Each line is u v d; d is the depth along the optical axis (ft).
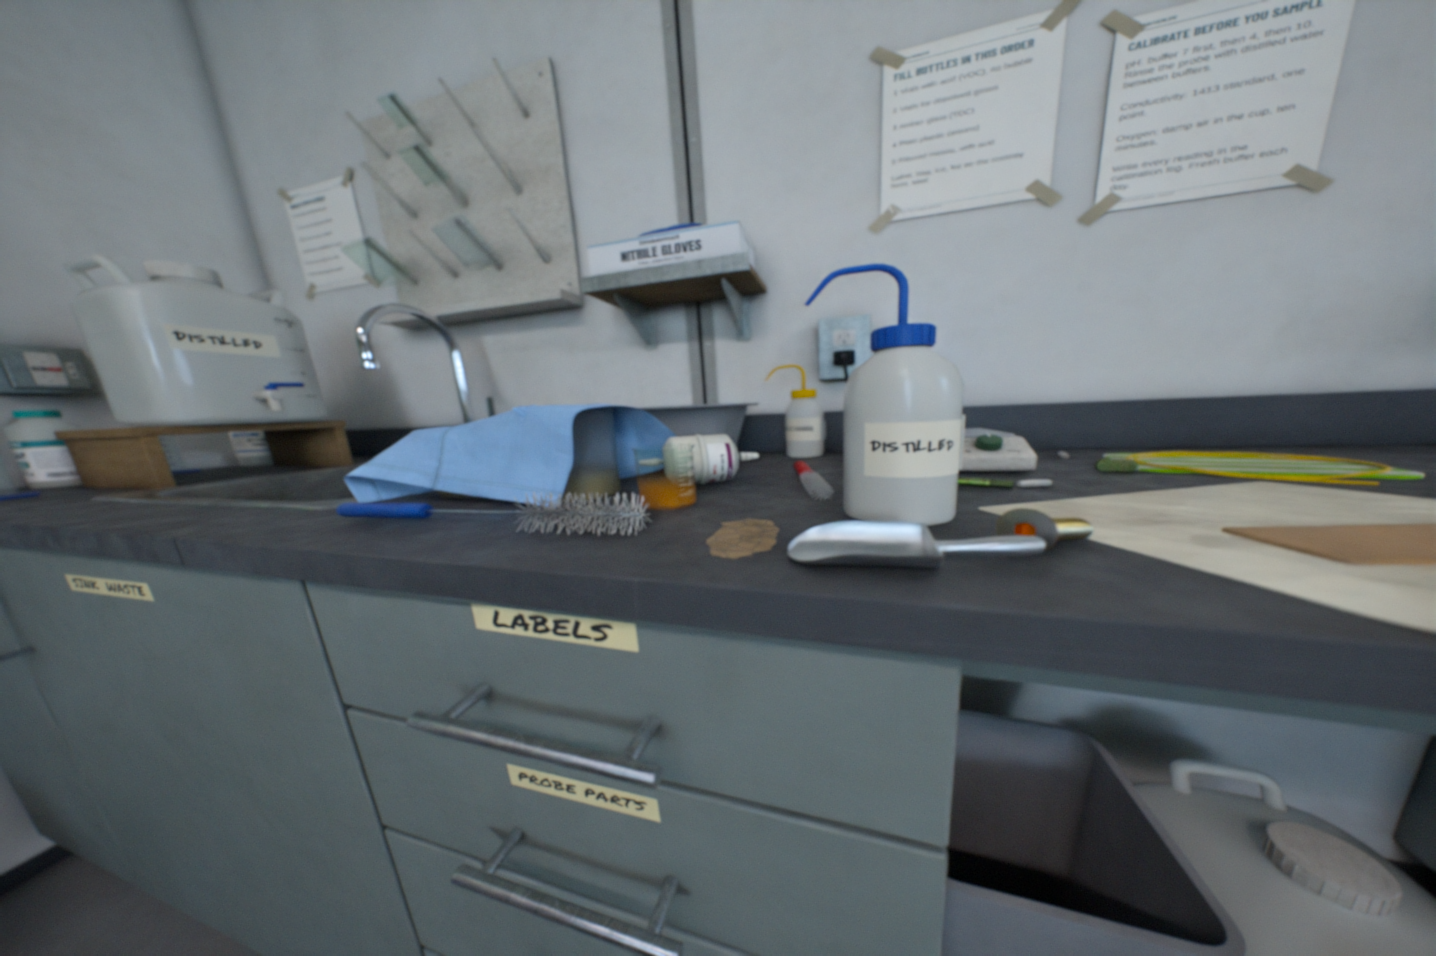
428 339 3.223
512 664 0.957
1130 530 0.847
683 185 2.423
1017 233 2.046
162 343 2.039
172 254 3.065
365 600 1.057
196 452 3.180
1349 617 0.504
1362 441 1.824
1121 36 1.780
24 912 2.354
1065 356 2.107
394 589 0.908
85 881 2.503
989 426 2.220
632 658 0.849
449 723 0.868
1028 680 0.726
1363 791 2.182
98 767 1.928
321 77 2.948
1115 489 1.211
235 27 3.054
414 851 1.284
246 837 1.629
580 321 2.823
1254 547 0.730
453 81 2.680
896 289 2.249
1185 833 1.662
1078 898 1.943
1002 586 0.626
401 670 1.083
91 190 2.736
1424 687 0.450
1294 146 1.714
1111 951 1.292
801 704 0.760
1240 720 2.266
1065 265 2.022
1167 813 1.751
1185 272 1.906
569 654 0.897
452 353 2.711
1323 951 1.288
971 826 2.215
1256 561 0.671
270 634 1.225
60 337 2.630
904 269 2.217
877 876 0.803
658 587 0.707
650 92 2.365
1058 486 1.283
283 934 1.760
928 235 2.151
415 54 2.710
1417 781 2.095
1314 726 2.176
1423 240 1.682
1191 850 1.607
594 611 0.760
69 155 2.658
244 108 3.204
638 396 2.831
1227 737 2.303
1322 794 2.238
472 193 2.778
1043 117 1.911
